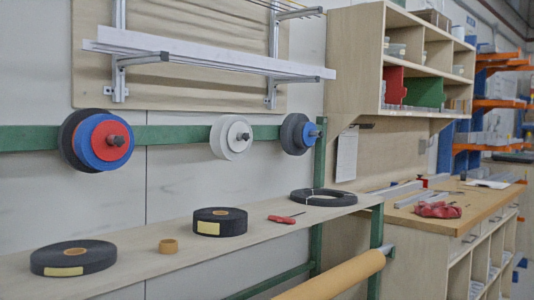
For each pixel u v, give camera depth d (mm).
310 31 1889
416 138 2933
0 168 982
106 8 1130
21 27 993
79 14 1076
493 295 2543
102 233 1192
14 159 1004
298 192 1682
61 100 1077
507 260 2656
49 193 1072
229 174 1564
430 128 3116
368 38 1839
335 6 2032
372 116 2390
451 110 2671
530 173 3890
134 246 1026
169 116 1337
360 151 2311
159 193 1330
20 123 1007
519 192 2597
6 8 967
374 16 1816
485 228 2107
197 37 1375
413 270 1745
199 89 1398
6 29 970
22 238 1031
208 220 1118
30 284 790
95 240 987
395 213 1830
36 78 1027
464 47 2794
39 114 1039
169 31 1290
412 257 1745
